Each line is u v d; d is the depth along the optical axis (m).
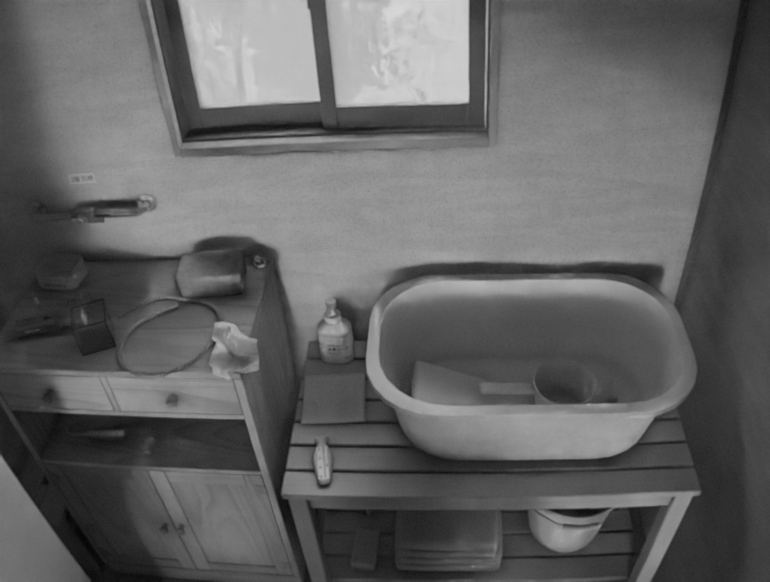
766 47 1.137
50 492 1.854
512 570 1.779
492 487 1.428
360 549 1.825
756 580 1.180
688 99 1.333
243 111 1.487
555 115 1.384
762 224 1.210
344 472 1.496
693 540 1.539
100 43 1.333
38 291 1.619
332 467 1.487
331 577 1.802
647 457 1.449
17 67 1.370
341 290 1.723
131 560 1.944
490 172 1.482
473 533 1.719
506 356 1.684
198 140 1.484
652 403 1.270
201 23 1.370
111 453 1.643
